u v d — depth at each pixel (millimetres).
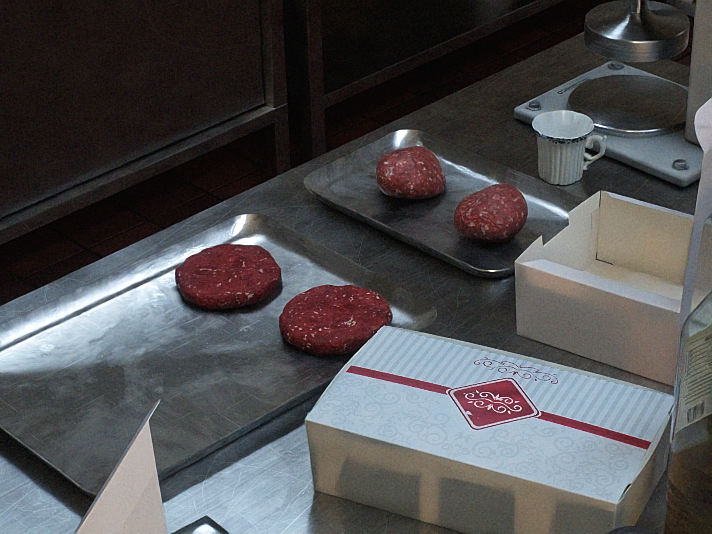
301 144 3885
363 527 1408
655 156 1877
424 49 3801
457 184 1859
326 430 1406
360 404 1423
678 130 1924
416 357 1476
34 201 3275
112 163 3373
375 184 1863
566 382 1442
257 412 1533
